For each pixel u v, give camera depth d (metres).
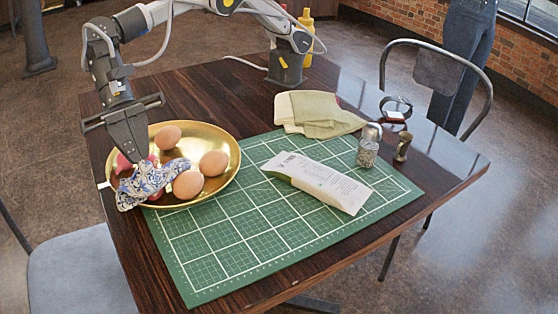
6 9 4.074
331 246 0.512
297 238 0.517
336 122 0.764
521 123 2.595
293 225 0.537
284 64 0.899
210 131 0.700
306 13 0.955
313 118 0.750
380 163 0.683
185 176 0.538
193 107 0.806
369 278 1.336
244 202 0.569
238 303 0.421
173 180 0.559
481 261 1.413
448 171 0.684
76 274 0.729
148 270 0.444
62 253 0.766
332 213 0.564
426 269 1.379
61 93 2.385
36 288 0.659
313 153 0.692
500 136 2.363
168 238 0.491
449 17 1.447
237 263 0.470
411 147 0.743
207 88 0.889
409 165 0.690
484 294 1.263
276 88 0.914
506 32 2.904
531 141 2.363
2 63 2.963
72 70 2.749
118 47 0.513
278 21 0.783
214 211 0.546
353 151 0.708
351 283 1.314
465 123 2.459
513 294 1.251
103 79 0.486
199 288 0.430
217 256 0.476
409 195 0.612
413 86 2.894
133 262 0.450
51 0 4.976
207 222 0.526
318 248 0.504
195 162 0.636
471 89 1.707
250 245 0.499
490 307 1.206
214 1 0.605
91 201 1.521
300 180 0.589
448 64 1.226
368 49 3.560
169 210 0.524
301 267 0.478
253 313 0.433
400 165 0.687
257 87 0.911
